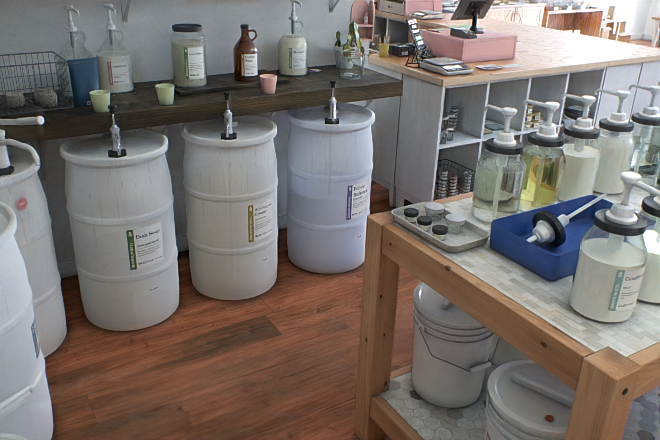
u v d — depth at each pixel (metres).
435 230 1.946
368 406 2.369
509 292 1.705
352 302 3.381
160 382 2.754
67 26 3.074
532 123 4.383
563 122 4.506
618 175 2.320
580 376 1.472
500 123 4.447
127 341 3.012
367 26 3.853
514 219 1.964
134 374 2.797
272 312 3.272
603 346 1.496
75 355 2.904
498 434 1.800
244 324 3.167
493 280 1.760
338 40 3.777
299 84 3.406
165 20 3.299
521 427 1.720
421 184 4.151
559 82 4.400
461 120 4.245
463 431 2.204
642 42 11.665
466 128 4.219
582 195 2.251
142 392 2.693
